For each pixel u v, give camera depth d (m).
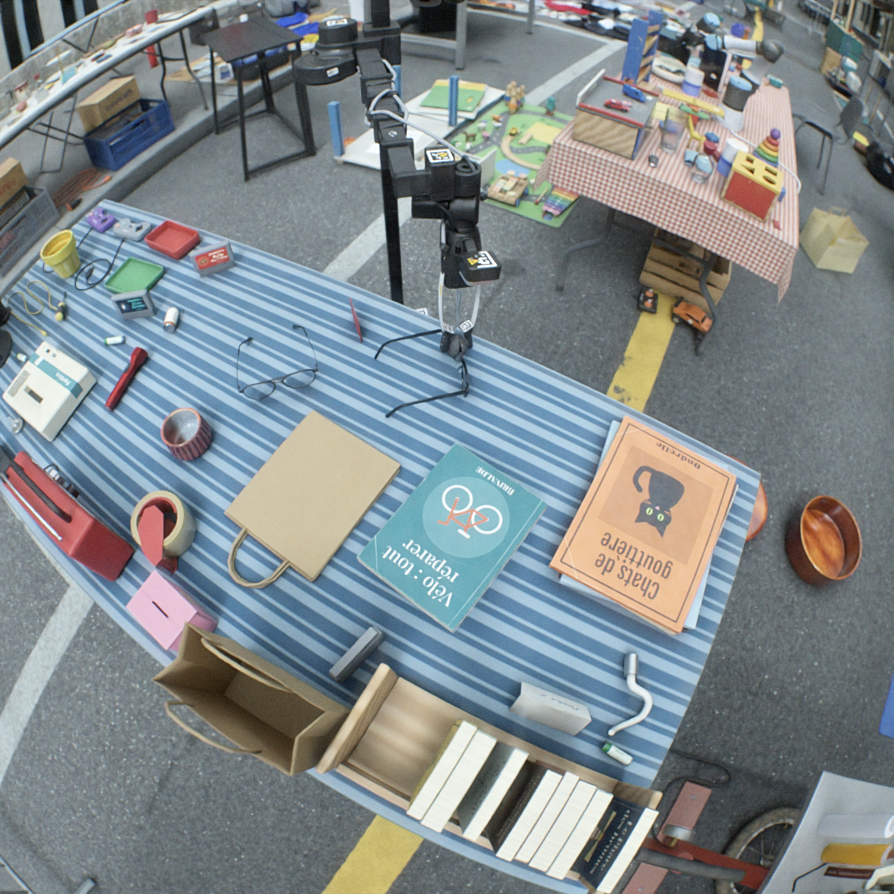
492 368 0.940
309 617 0.726
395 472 0.831
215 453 0.850
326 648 0.705
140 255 1.104
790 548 1.501
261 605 0.730
